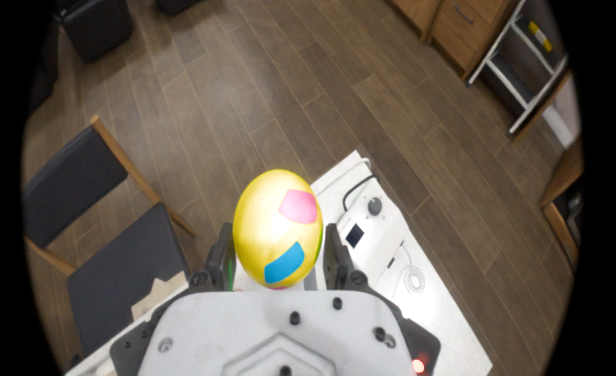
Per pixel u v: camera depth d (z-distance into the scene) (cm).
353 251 47.4
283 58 180.1
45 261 121.5
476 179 148.9
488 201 143.7
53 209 62.5
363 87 172.3
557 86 131.3
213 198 139.6
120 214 134.3
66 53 182.9
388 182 146.3
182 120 158.3
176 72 173.3
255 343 8.5
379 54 184.8
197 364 7.7
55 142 150.6
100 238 128.8
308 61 179.7
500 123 166.1
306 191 16.3
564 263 129.5
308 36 189.4
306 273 16.3
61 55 182.4
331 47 185.7
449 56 184.3
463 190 145.9
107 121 157.1
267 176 16.4
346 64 179.7
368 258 47.1
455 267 129.1
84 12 149.0
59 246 125.5
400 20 201.1
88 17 152.8
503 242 134.5
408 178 147.7
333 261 14.9
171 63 176.5
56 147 149.1
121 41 179.9
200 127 156.6
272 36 188.3
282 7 201.6
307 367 8.0
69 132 153.6
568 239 126.4
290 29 191.8
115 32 172.3
